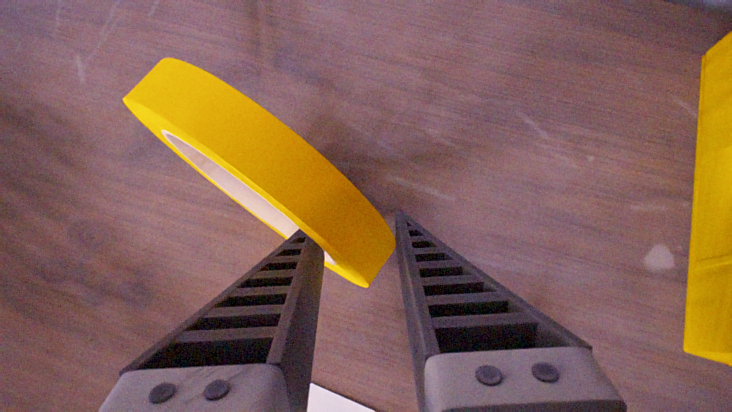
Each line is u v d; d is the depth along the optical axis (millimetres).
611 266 207
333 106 237
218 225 217
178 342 90
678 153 224
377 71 243
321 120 234
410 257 120
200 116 113
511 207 217
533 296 203
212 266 211
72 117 238
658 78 238
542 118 232
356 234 127
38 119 238
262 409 72
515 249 210
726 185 195
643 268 206
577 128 230
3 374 197
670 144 226
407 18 254
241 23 255
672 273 205
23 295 208
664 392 189
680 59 241
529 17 252
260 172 111
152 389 76
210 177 189
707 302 187
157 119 126
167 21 257
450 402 70
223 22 256
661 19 250
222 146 110
